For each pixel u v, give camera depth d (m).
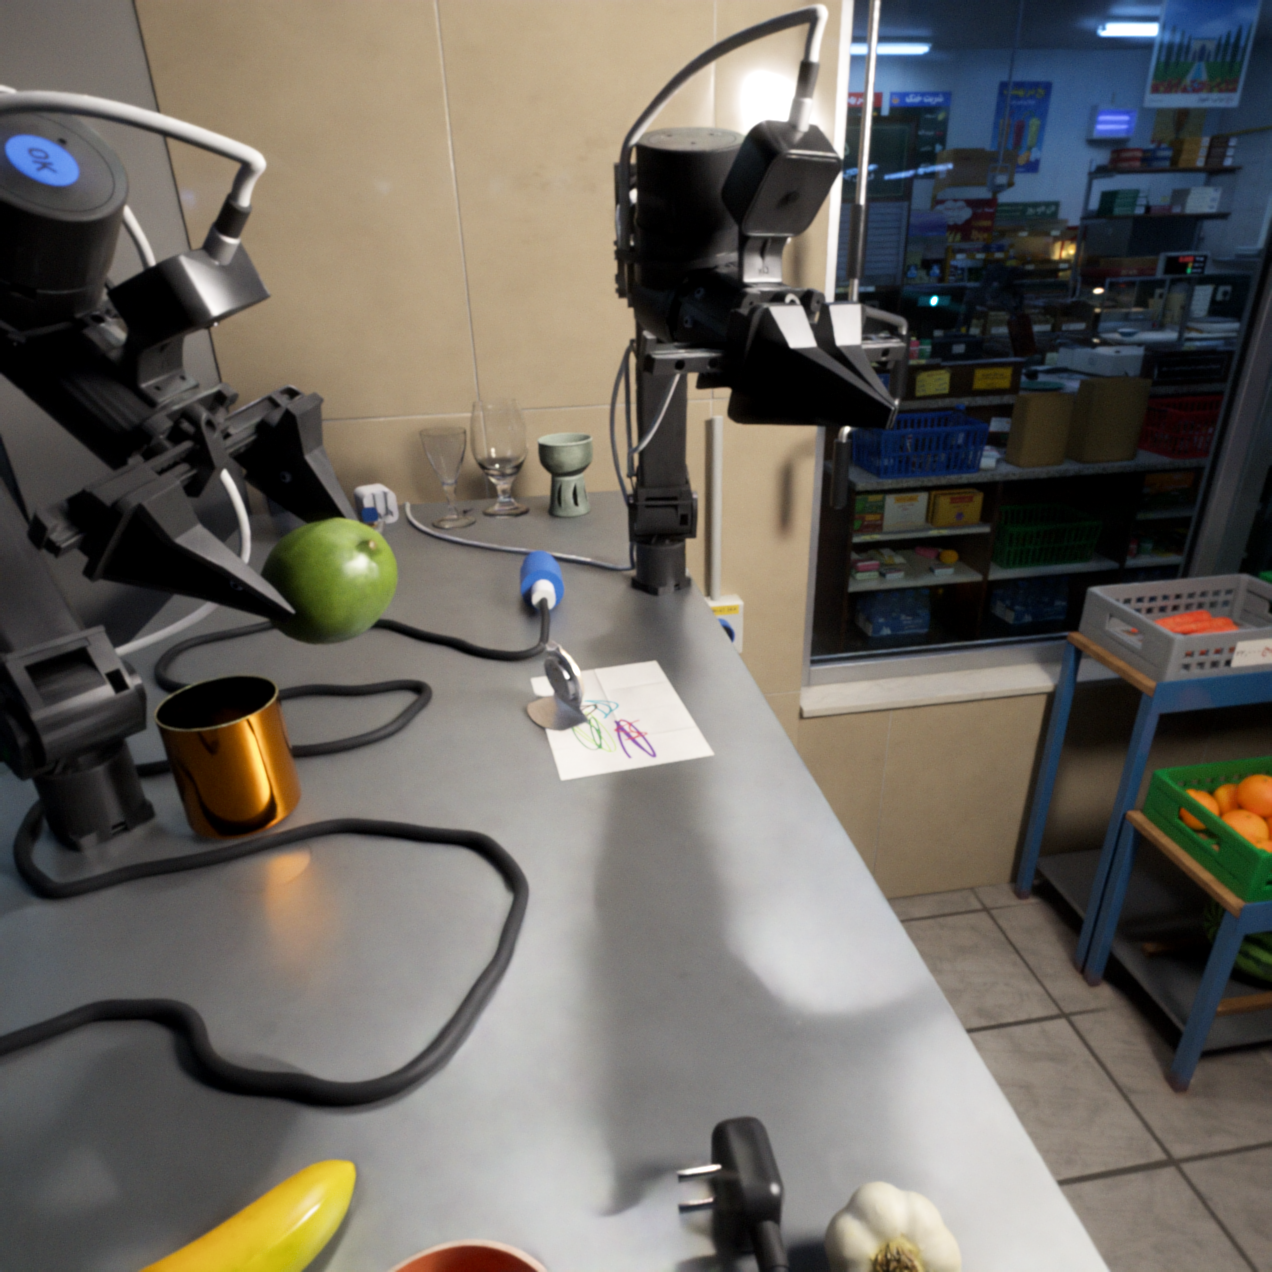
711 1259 0.342
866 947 0.490
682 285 0.479
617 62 1.239
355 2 1.164
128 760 0.610
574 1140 0.389
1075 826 2.021
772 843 0.578
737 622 1.606
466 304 1.344
